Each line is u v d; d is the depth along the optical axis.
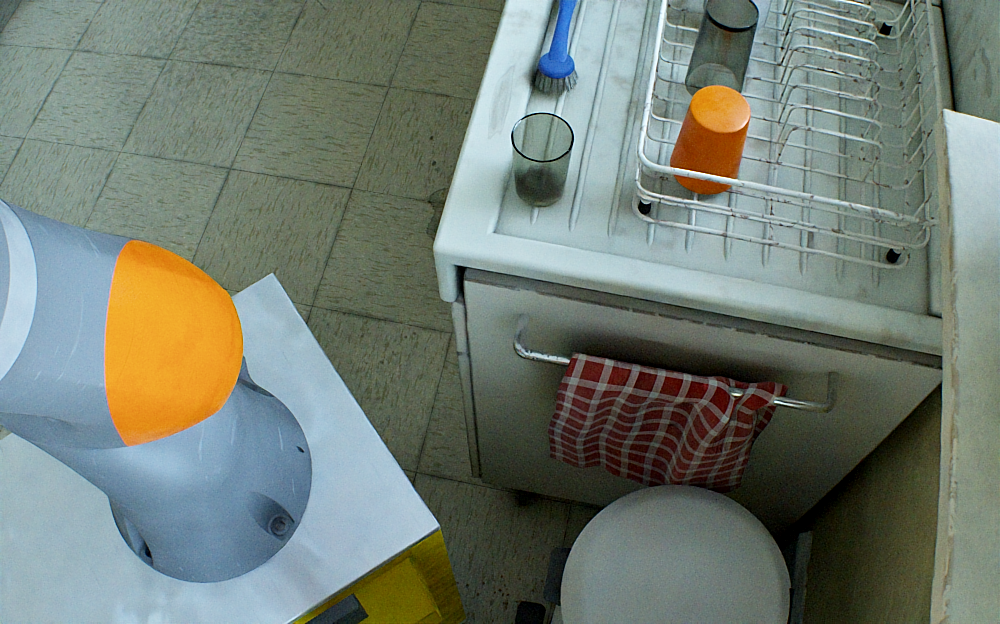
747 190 1.032
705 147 0.936
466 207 1.003
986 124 0.587
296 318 1.119
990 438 0.484
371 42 2.328
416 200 2.106
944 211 0.563
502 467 1.600
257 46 2.329
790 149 1.059
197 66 2.302
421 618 1.477
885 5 1.176
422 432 1.857
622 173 1.038
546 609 1.696
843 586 1.317
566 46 1.076
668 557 1.150
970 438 0.484
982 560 0.452
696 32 1.142
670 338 1.053
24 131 2.219
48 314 0.519
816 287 0.976
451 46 2.320
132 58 2.322
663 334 1.048
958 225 0.548
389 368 1.919
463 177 1.020
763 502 1.495
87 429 0.630
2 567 0.969
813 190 1.033
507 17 1.131
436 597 1.300
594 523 1.198
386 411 1.877
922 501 1.077
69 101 2.260
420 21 2.361
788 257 0.993
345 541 0.995
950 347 0.515
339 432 1.053
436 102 2.236
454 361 1.927
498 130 1.050
